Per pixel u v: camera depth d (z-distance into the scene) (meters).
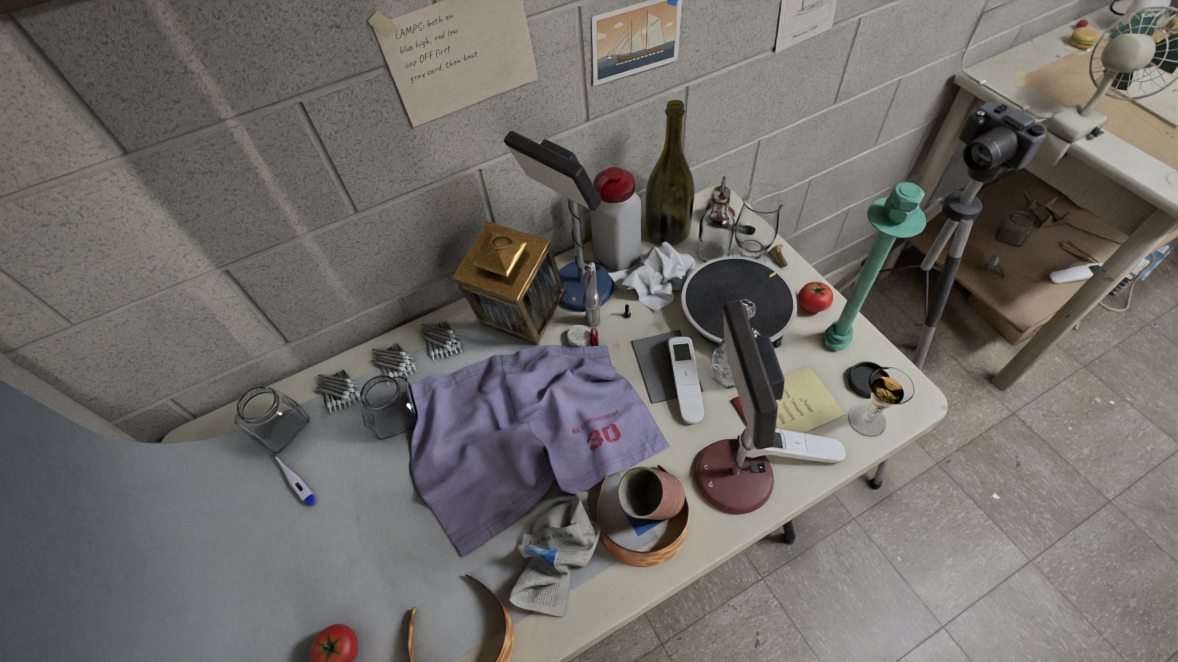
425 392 1.025
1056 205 1.928
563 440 0.972
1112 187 1.307
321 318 1.043
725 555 0.864
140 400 0.976
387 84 0.809
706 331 1.035
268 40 0.702
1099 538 1.551
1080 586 1.490
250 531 0.913
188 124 0.723
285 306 0.987
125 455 0.891
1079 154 1.301
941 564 1.537
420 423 0.991
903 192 0.768
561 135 1.020
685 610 1.510
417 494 0.940
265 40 0.700
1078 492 1.621
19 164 0.666
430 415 1.010
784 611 1.496
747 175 1.366
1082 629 1.436
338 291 1.019
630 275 1.110
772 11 1.054
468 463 0.943
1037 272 1.781
